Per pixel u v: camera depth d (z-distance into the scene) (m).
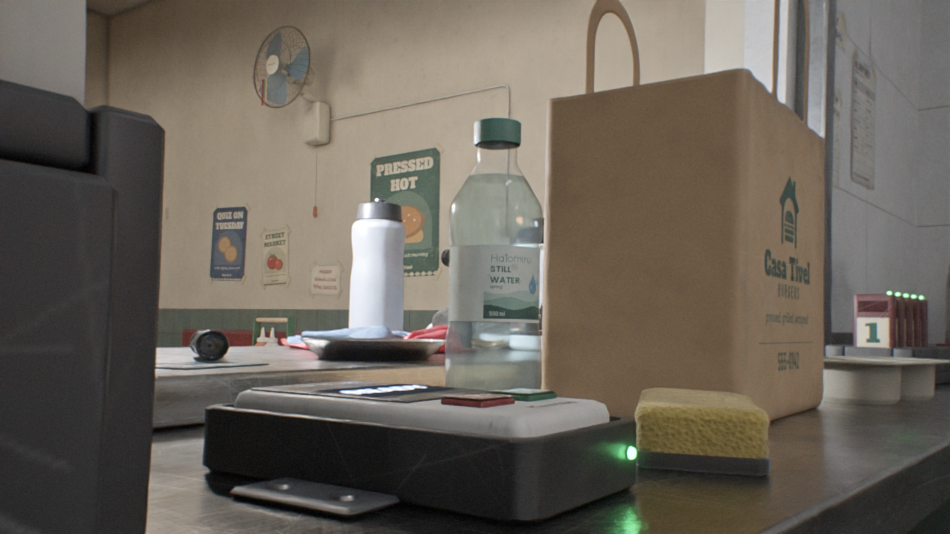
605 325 0.579
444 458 0.285
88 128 0.125
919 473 0.454
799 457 0.435
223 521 0.271
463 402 0.303
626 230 0.574
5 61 0.123
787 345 0.625
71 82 0.130
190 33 4.718
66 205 0.109
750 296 0.546
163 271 4.774
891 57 2.139
